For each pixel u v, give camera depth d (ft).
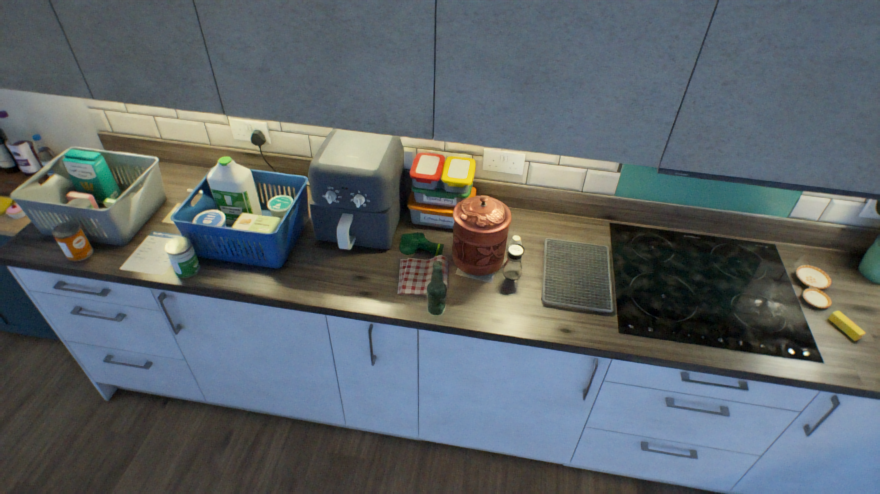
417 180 5.975
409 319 5.390
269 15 4.312
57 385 8.037
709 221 6.408
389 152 5.775
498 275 5.883
